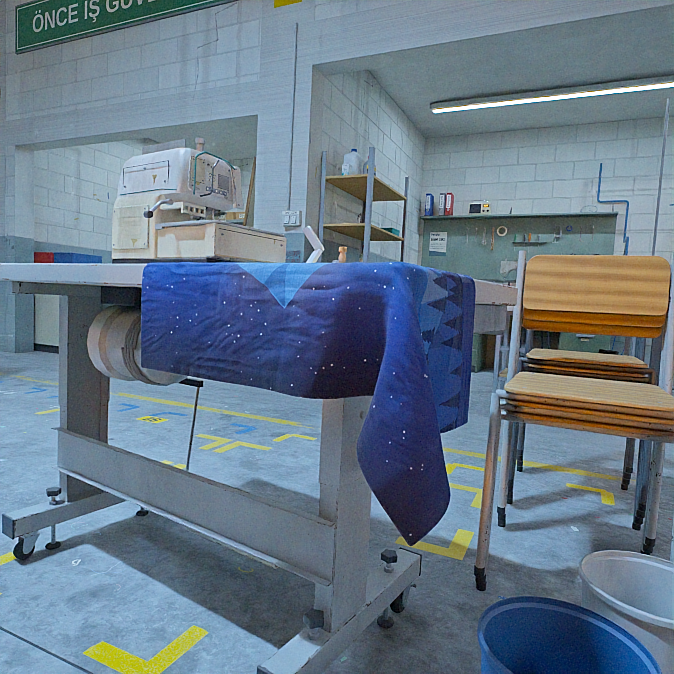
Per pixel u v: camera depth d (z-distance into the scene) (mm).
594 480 2170
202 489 1061
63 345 1354
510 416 1289
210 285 774
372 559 1406
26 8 4853
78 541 1422
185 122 4145
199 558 1364
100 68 4517
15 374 4003
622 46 3934
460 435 2815
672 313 1390
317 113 3767
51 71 4785
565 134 5657
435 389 724
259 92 3834
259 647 1030
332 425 872
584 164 5593
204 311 784
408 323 580
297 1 3661
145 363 873
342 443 865
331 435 874
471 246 6130
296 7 3667
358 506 936
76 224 6029
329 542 881
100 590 1196
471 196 6122
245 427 2747
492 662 628
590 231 5582
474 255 6121
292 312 681
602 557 926
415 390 565
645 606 915
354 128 4390
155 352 857
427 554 1450
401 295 592
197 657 993
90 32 4514
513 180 5912
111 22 4403
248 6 3839
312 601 1196
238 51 3897
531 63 4279
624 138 5422
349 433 881
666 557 1507
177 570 1300
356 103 4384
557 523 1709
